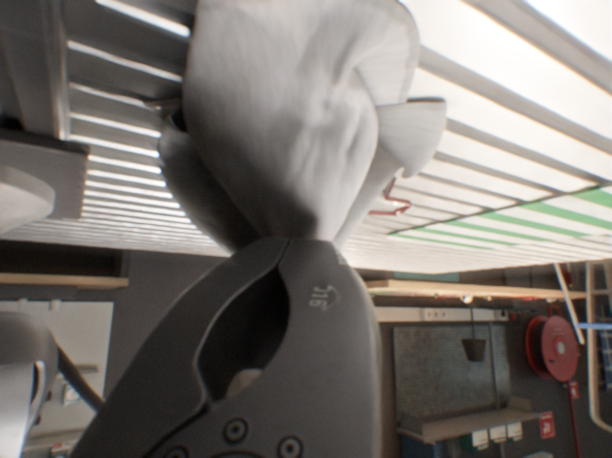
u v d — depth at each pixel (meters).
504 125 0.200
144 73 0.159
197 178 0.189
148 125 0.204
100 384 1.787
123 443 0.079
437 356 2.903
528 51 0.144
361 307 0.106
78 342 1.771
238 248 0.179
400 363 2.709
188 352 0.097
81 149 0.154
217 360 0.109
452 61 0.165
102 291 1.868
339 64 0.127
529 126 0.201
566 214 0.369
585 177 0.283
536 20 0.145
